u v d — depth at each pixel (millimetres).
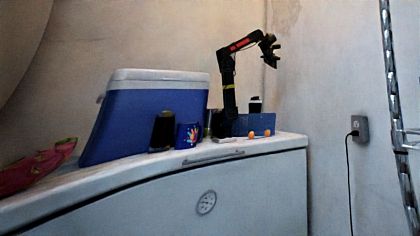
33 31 1193
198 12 1740
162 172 901
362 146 1106
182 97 1138
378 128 1052
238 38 1890
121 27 1465
